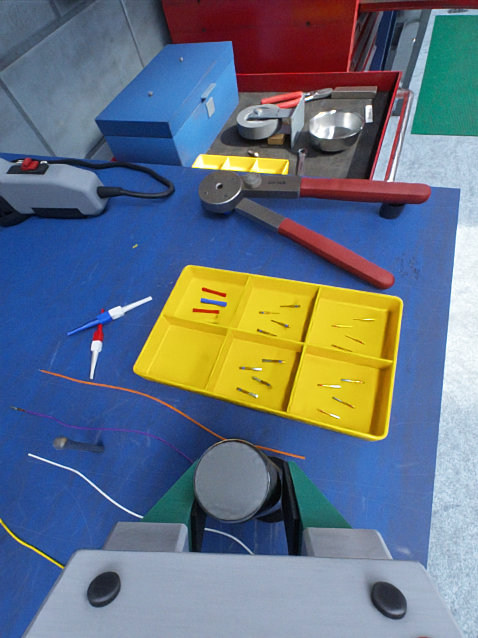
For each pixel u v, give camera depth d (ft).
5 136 1.765
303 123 2.288
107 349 0.972
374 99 2.327
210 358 0.893
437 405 0.747
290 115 2.096
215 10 2.359
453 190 1.073
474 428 3.345
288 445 0.755
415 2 2.094
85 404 0.892
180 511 0.321
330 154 2.090
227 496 0.317
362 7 2.206
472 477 3.138
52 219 1.347
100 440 0.833
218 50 2.206
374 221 1.059
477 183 5.039
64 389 0.926
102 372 0.935
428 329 0.843
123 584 0.205
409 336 0.842
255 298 0.970
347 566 0.218
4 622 0.671
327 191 1.009
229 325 0.937
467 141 5.562
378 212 1.076
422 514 0.650
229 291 0.998
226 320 0.947
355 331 0.865
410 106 2.072
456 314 4.003
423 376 0.785
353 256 0.912
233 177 1.091
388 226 1.039
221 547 0.676
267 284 0.952
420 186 0.937
